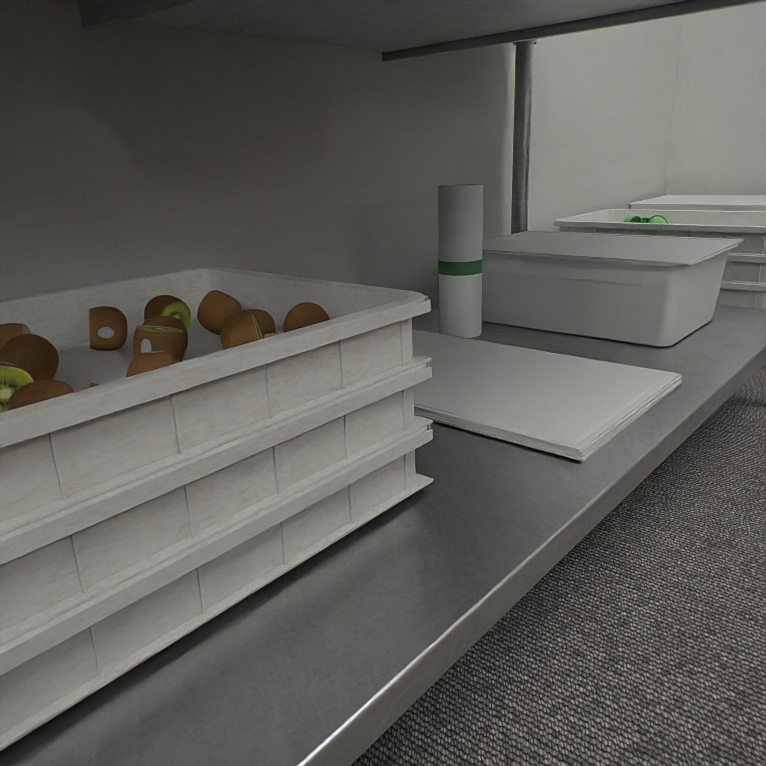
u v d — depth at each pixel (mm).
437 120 1516
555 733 661
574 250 1267
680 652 759
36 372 606
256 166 1169
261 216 1196
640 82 2287
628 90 2229
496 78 1657
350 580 572
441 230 1248
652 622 807
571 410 875
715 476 1149
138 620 478
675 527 1002
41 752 419
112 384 426
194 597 512
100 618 440
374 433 640
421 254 1561
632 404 888
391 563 593
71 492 423
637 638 782
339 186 1326
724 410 1425
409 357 660
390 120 1401
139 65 984
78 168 945
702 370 1055
